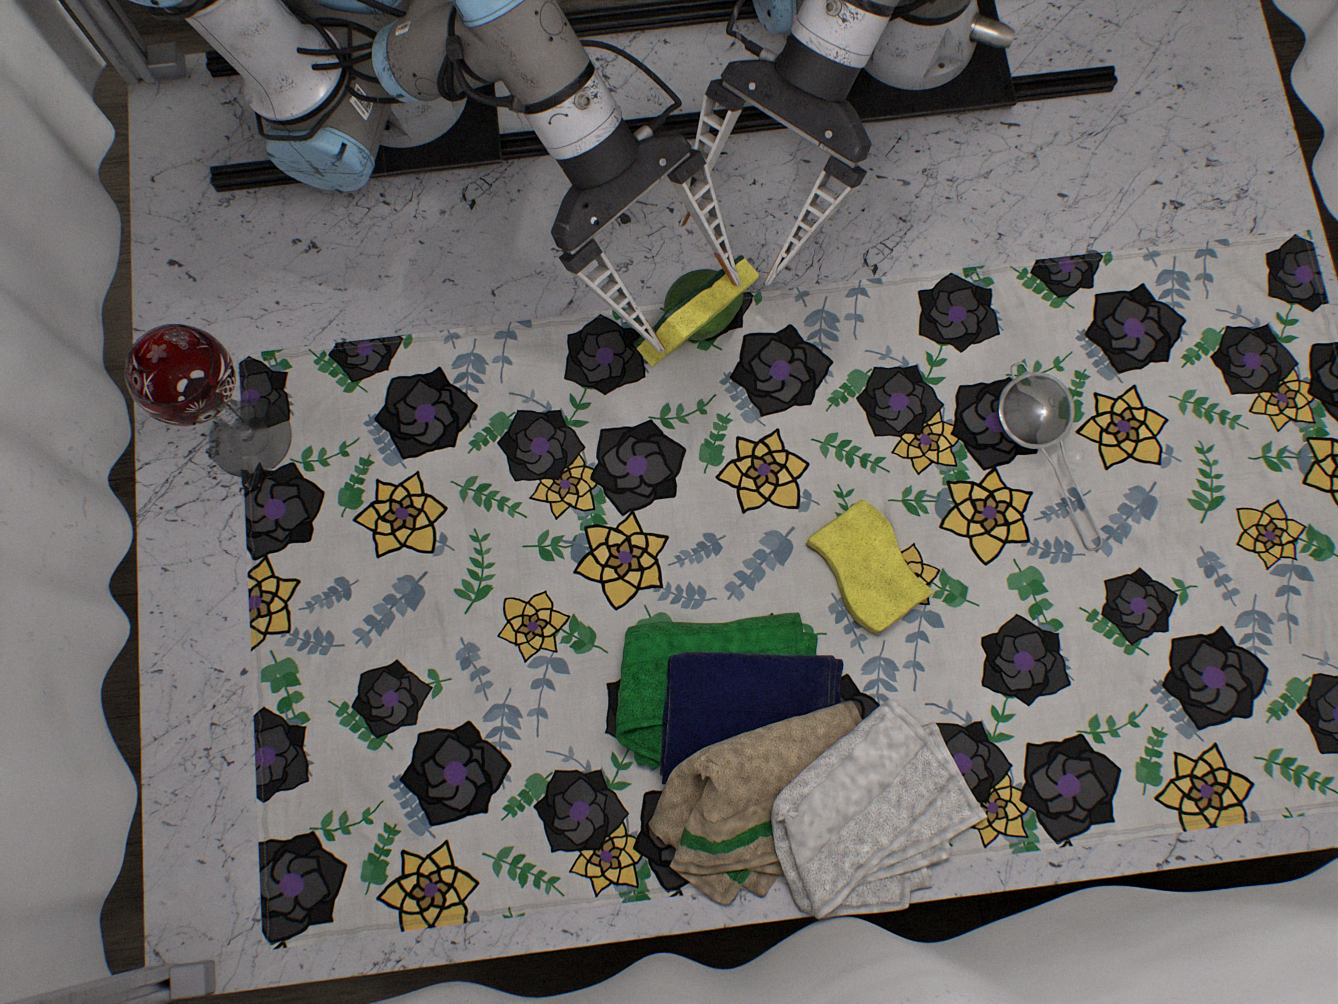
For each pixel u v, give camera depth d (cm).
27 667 105.1
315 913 113.5
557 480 123.6
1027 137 132.9
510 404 125.5
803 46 96.6
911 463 123.9
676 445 124.4
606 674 118.8
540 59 91.5
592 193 99.0
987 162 132.2
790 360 126.6
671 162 101.6
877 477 123.4
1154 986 70.4
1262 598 120.5
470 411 125.4
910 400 125.1
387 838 115.1
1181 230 130.2
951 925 184.4
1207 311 127.9
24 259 112.4
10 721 99.4
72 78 124.3
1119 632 119.7
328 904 113.7
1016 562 121.4
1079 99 134.1
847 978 78.4
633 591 120.8
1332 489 123.2
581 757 116.9
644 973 98.6
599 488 123.3
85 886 108.8
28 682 105.1
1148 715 117.7
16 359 103.9
